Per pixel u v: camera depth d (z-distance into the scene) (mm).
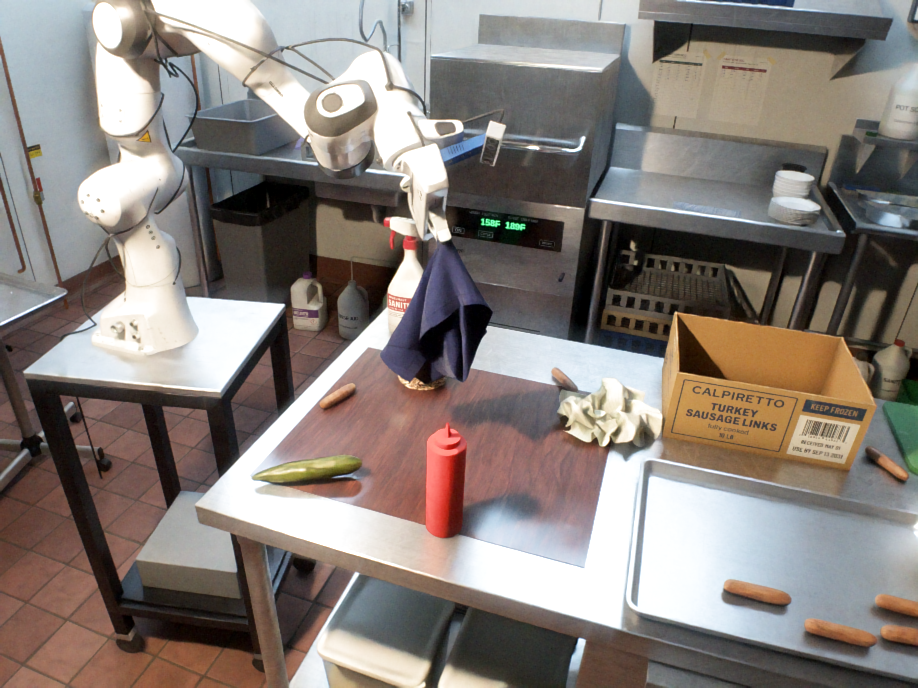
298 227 3498
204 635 1798
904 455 1167
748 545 968
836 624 820
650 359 1448
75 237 3508
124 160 1258
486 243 2741
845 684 770
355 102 952
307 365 3074
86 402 2740
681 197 2700
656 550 954
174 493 1894
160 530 1711
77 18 3238
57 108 3239
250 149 2988
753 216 2518
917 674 780
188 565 1614
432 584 909
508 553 944
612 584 900
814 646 815
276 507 1006
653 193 2733
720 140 2895
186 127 3328
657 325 2886
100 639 1767
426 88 3252
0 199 3039
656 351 2819
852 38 2388
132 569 1716
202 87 3414
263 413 2730
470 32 3063
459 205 2701
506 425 1213
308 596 1934
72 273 3534
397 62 997
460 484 924
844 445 1110
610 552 951
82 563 1994
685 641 822
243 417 2700
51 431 1353
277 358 1624
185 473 2383
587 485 1076
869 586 902
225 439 1312
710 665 814
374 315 3546
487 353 1444
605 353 1464
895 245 2894
